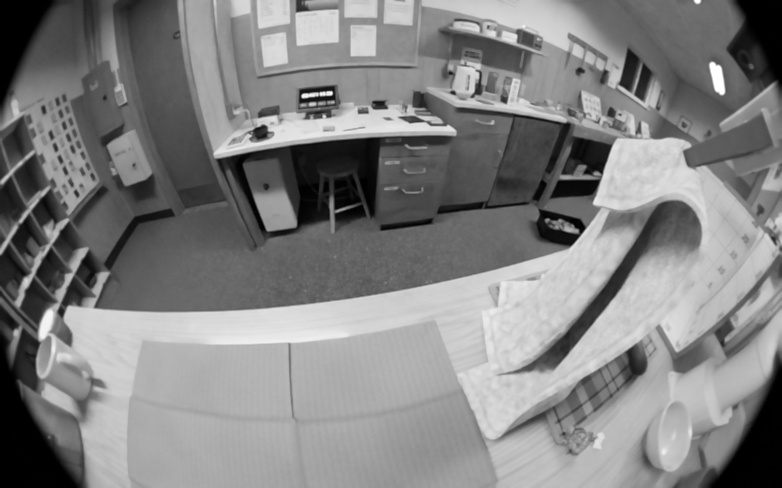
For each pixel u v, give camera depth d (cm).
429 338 25.0
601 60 153.2
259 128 107.6
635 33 122.1
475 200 180.6
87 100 57.8
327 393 19.5
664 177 8.4
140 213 151.1
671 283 6.8
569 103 188.7
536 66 157.5
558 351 22.1
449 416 18.2
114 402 9.9
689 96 155.9
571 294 16.3
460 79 131.5
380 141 119.8
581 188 245.0
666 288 7.1
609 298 16.4
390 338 24.8
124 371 14.1
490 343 24.3
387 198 146.7
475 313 28.2
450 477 13.2
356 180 153.4
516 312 24.9
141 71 84.0
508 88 132.2
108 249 108.7
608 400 16.2
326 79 139.6
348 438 16.2
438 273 140.9
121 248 126.4
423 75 152.5
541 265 34.6
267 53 114.0
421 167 136.9
